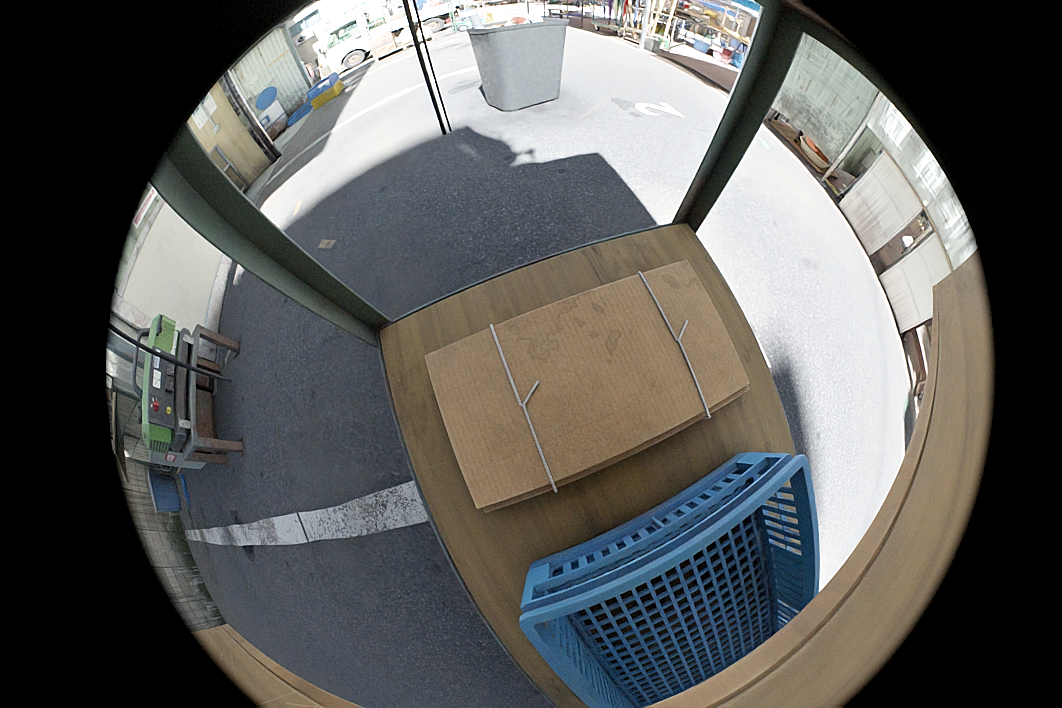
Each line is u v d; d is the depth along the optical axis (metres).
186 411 0.333
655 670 0.270
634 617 0.317
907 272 0.475
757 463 0.290
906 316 0.585
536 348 0.355
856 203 0.688
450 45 1.533
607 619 0.308
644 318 0.362
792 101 0.632
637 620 0.303
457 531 0.354
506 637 0.311
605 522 0.356
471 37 0.501
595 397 0.341
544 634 0.205
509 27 0.431
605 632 0.300
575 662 0.219
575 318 0.363
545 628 0.218
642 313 0.364
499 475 0.323
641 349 0.353
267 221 0.145
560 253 0.460
